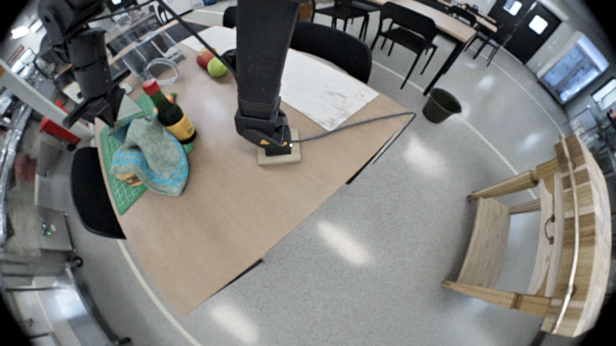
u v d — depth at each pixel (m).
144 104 0.472
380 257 0.955
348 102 0.454
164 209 0.343
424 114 1.348
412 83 1.531
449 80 1.618
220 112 0.445
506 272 0.819
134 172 0.293
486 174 1.159
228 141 0.409
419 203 1.079
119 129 0.252
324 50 0.650
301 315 0.820
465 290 0.638
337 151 0.399
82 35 0.074
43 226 0.561
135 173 0.295
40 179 1.082
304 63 0.522
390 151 1.224
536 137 1.381
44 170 1.028
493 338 0.565
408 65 1.667
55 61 0.072
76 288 0.537
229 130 0.421
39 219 0.548
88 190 0.358
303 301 0.857
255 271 0.924
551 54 1.500
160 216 0.337
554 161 0.402
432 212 1.053
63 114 0.833
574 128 1.278
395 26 2.172
